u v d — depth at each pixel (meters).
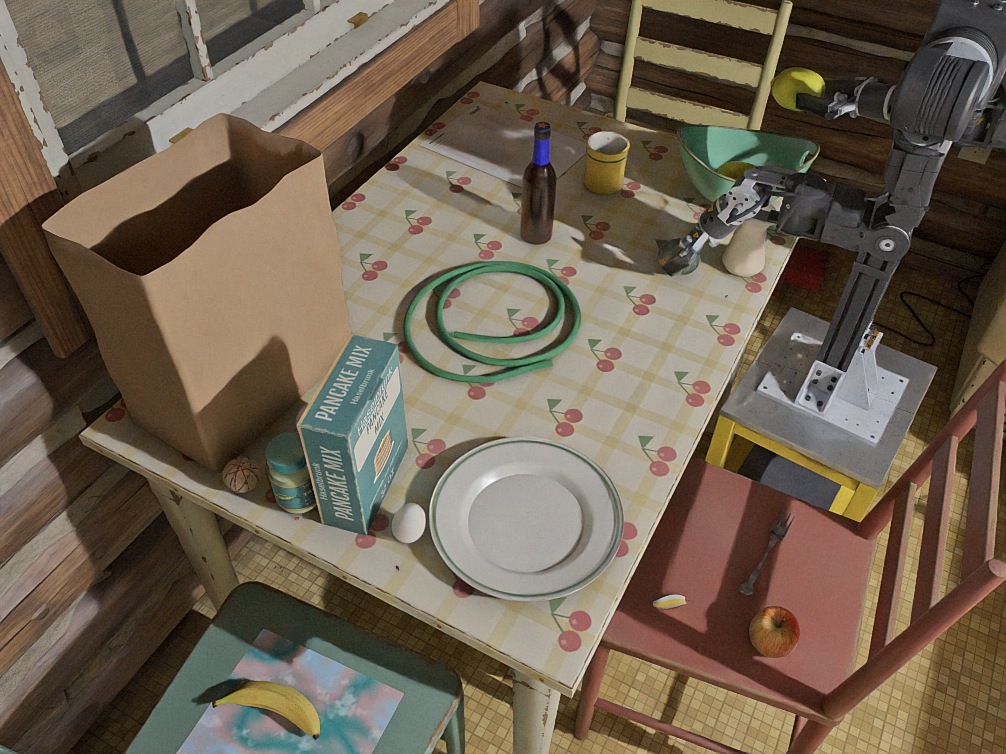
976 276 2.609
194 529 1.447
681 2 2.043
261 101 1.478
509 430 1.280
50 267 1.150
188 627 1.863
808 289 2.646
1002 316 1.927
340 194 1.819
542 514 1.174
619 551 1.142
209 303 1.058
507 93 1.946
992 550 1.005
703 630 1.392
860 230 1.273
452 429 1.280
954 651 1.852
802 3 2.372
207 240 1.017
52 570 1.431
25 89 1.103
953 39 1.130
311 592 1.924
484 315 1.448
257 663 1.342
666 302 1.477
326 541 1.146
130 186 1.109
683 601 1.423
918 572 1.178
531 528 1.159
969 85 1.070
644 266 1.541
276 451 1.106
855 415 1.663
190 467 1.225
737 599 1.430
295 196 1.119
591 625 1.070
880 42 2.361
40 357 1.263
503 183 1.708
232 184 1.263
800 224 1.326
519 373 1.346
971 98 1.071
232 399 1.170
